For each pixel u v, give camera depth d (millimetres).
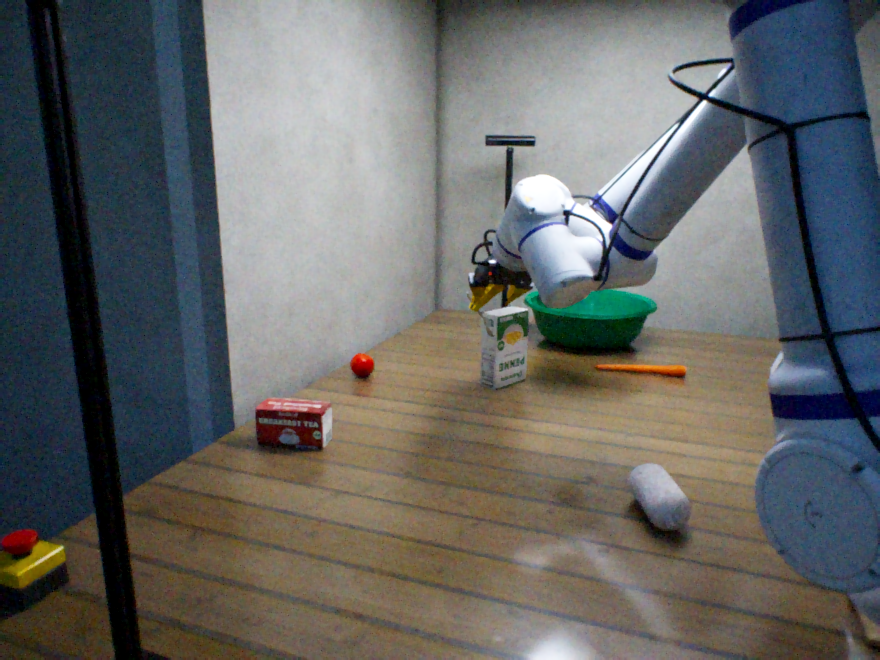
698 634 809
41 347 1599
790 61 687
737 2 725
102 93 1366
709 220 2254
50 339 1583
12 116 1460
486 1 2327
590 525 1047
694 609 854
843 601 871
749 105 731
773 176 709
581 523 1052
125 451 1588
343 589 888
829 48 678
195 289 1405
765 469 726
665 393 1635
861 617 826
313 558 955
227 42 1319
